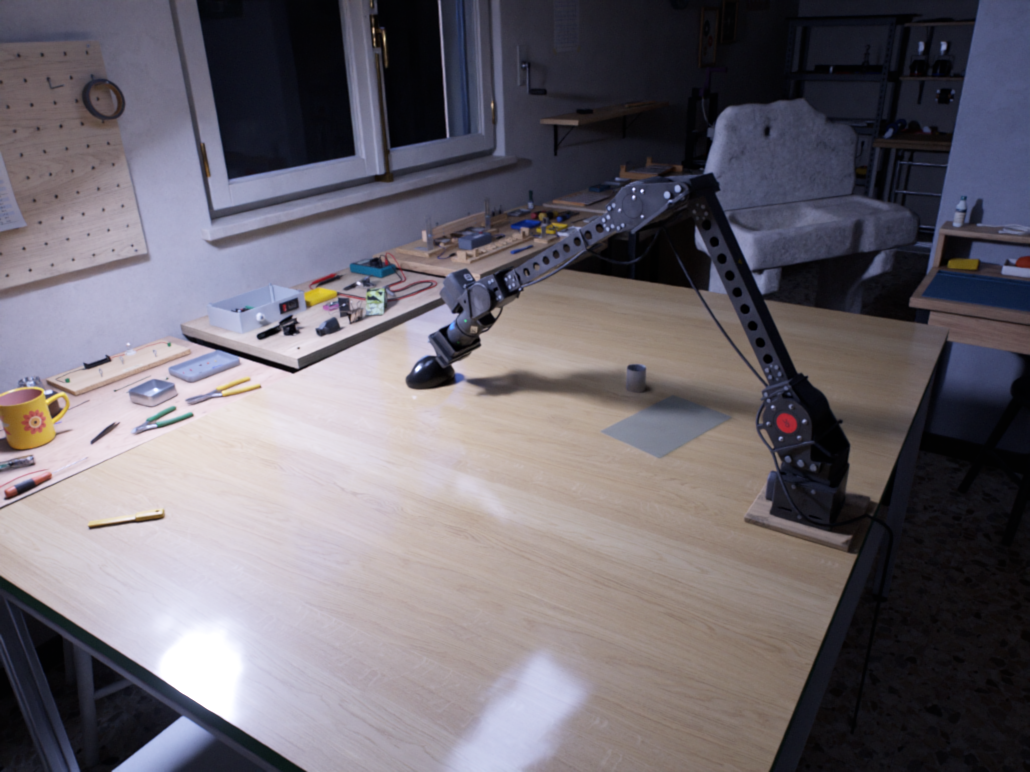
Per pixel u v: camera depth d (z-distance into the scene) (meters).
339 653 0.961
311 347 1.984
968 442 2.883
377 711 0.877
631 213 1.192
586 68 3.606
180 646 0.978
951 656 2.024
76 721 1.902
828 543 1.127
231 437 1.481
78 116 1.812
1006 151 2.508
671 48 4.268
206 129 2.141
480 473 1.340
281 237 2.392
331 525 1.210
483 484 1.307
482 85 3.065
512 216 3.202
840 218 2.955
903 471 2.055
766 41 5.432
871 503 1.228
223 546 1.167
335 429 1.501
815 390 1.150
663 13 4.106
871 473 1.309
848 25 5.337
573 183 3.728
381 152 2.682
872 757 1.754
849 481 1.288
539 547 1.146
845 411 1.517
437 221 2.974
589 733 0.843
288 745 0.839
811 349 1.805
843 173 3.103
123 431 1.631
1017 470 2.820
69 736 1.861
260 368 1.920
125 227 1.959
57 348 1.911
